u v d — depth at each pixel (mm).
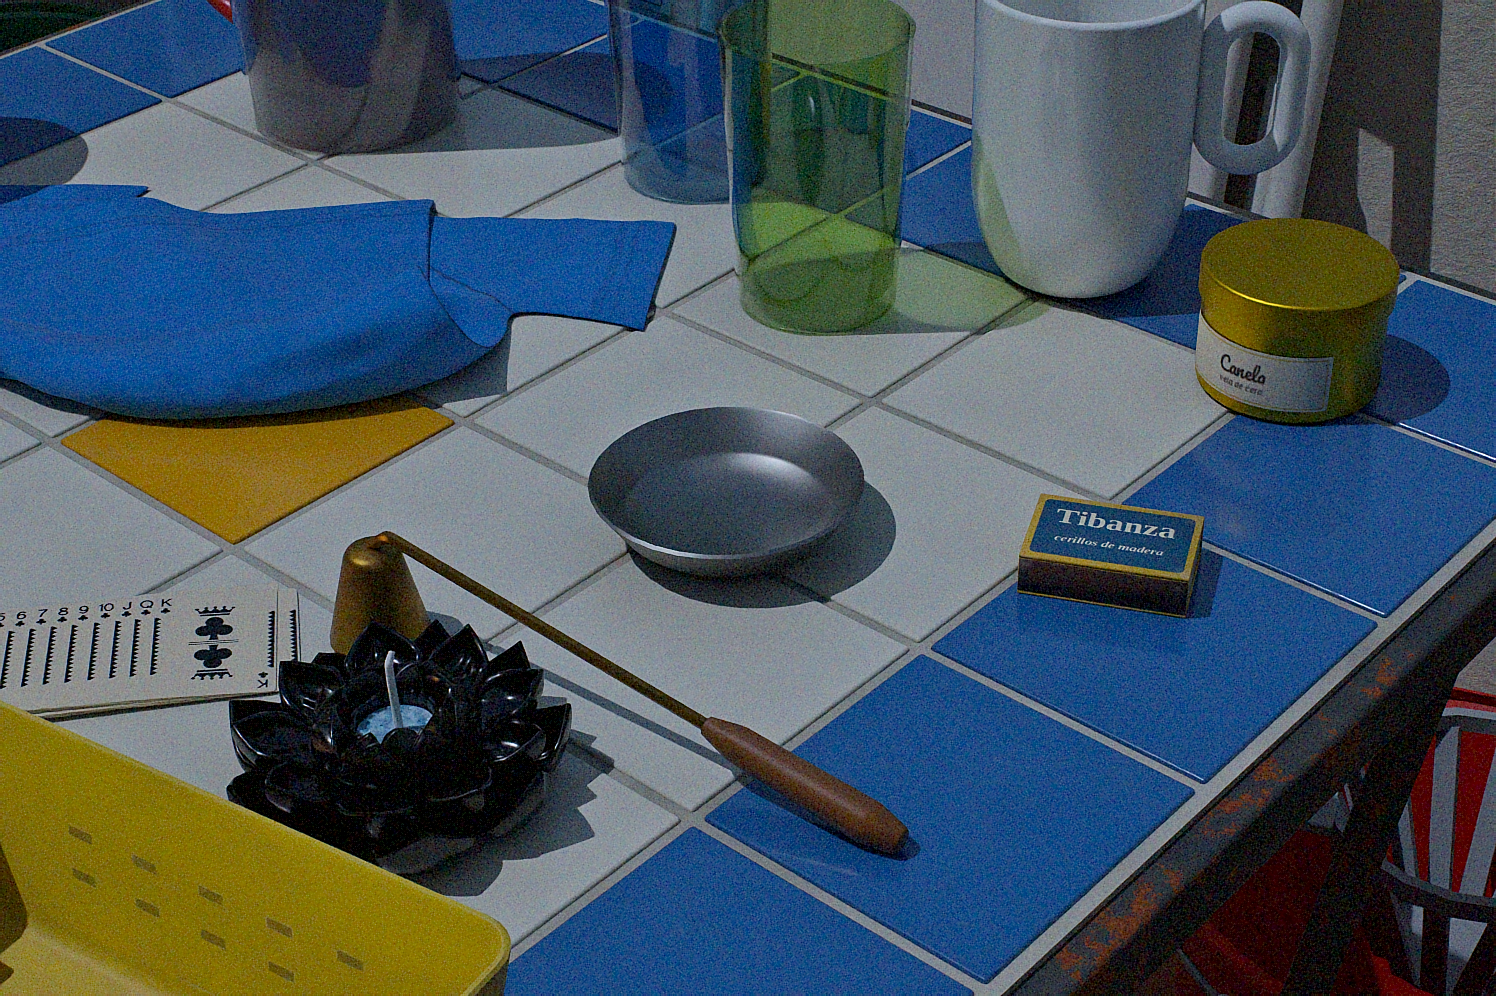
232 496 807
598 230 959
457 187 1000
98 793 593
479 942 537
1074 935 630
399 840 653
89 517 798
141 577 768
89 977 613
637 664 725
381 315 839
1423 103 1298
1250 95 1371
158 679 717
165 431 842
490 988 522
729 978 614
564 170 1011
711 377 866
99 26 1154
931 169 1005
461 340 847
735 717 703
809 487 792
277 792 642
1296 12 1327
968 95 1414
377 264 934
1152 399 847
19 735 601
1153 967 649
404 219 963
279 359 836
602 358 879
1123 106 847
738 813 667
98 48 1131
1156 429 830
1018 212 880
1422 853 1463
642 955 621
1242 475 805
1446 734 1386
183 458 827
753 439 807
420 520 792
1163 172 871
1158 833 659
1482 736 1413
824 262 938
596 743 694
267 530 792
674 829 664
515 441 833
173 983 605
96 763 589
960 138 1029
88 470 822
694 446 806
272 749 669
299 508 802
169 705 713
